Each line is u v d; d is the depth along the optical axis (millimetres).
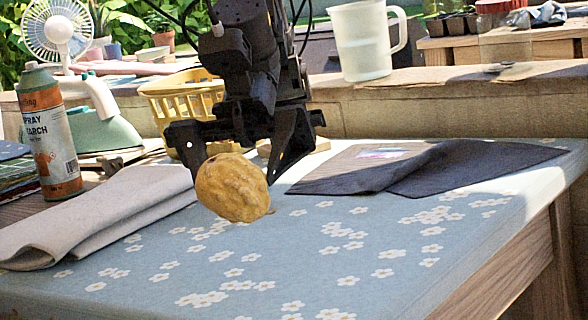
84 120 1530
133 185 1234
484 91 1204
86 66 1735
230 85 900
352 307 750
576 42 2372
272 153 842
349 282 803
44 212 1186
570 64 1198
